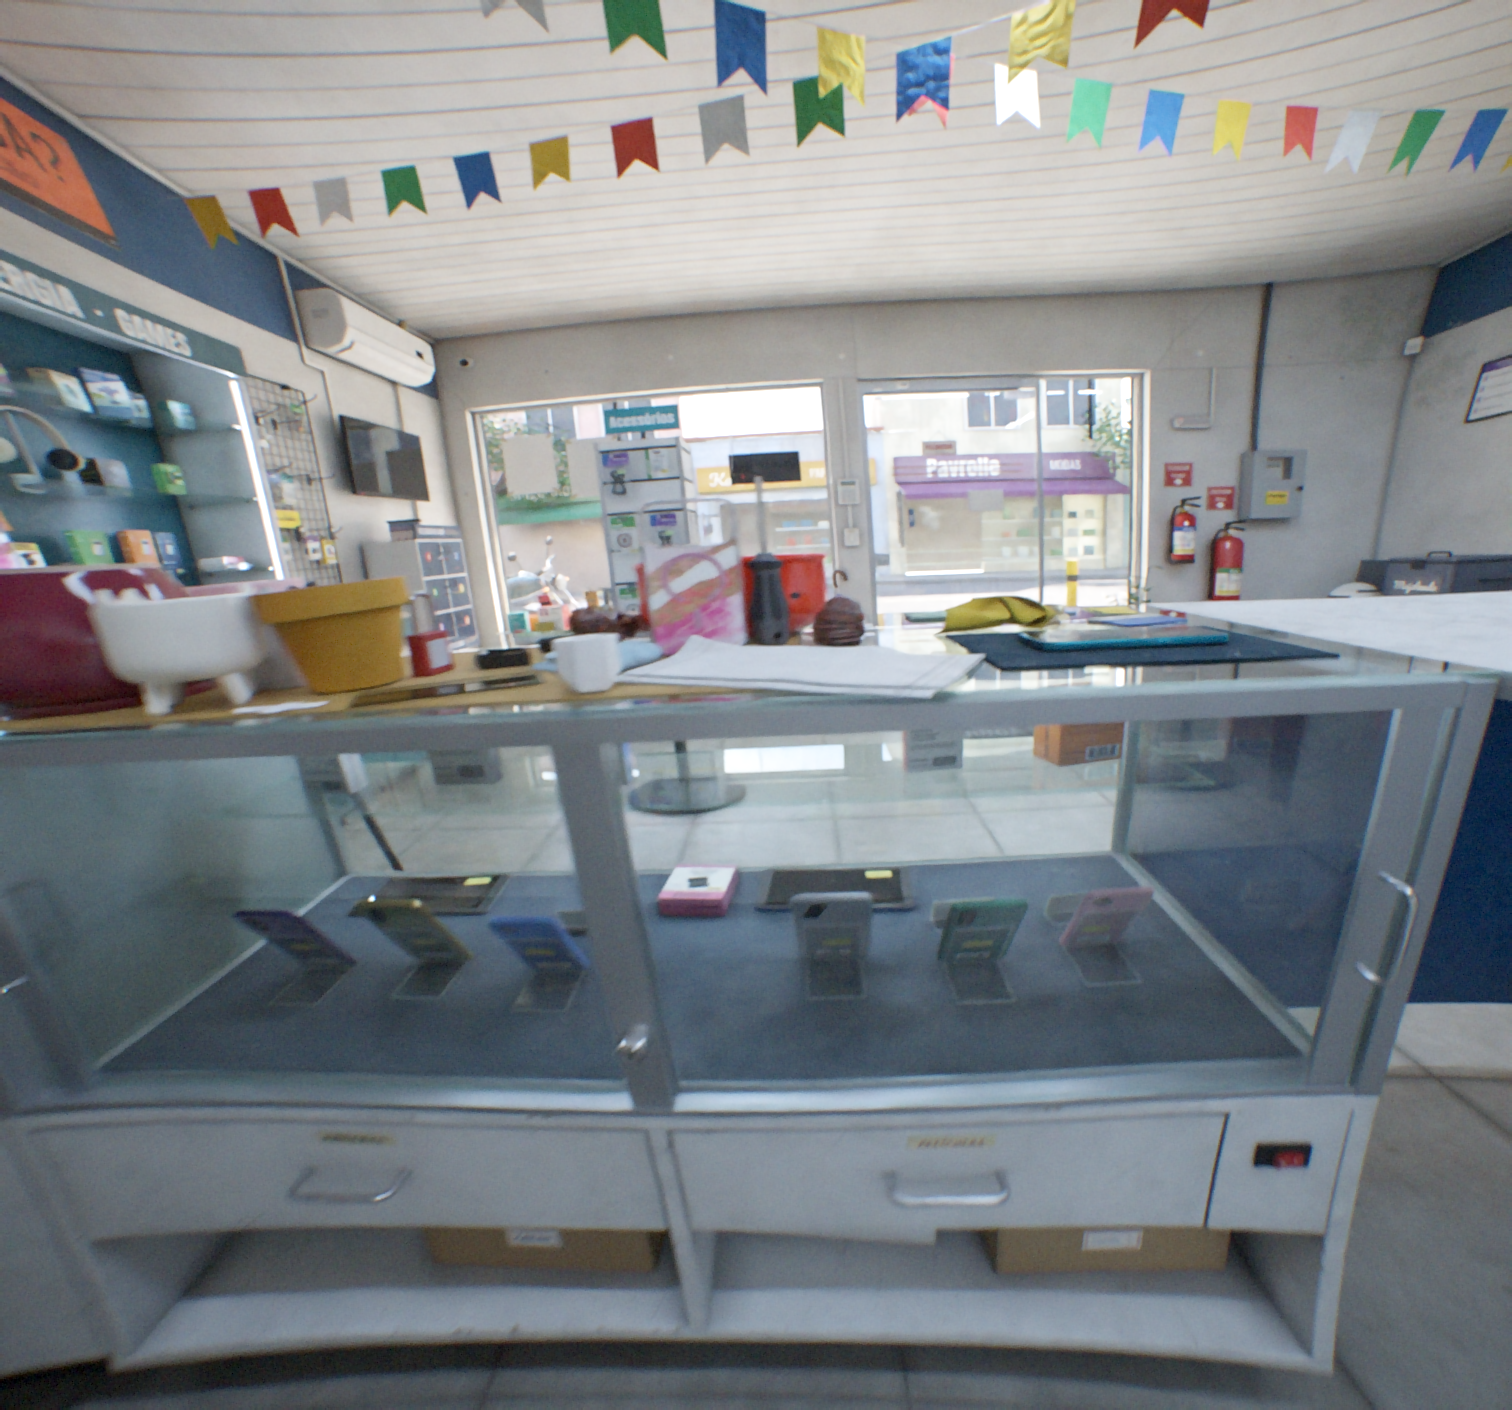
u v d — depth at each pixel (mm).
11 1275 710
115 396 1908
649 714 484
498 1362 786
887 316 3861
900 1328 704
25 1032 660
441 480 4134
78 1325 734
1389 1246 865
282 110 2001
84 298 1639
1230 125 1978
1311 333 3782
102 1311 726
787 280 3444
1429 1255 857
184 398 2125
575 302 3569
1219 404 3930
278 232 2610
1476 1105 1057
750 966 848
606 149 2206
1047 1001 738
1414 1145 993
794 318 3885
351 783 928
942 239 3011
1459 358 3562
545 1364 780
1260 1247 723
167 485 1926
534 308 3608
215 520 2252
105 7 1755
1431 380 3706
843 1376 751
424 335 3866
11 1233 692
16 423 1778
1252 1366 754
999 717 473
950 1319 710
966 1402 728
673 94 1975
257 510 2237
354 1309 758
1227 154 2472
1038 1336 693
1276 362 3839
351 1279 788
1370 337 3778
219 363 2000
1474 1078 1107
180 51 1840
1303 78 2165
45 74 1944
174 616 515
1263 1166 599
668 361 3991
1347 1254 855
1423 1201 917
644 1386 754
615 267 3147
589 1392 754
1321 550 4177
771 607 684
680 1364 770
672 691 512
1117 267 3395
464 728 490
